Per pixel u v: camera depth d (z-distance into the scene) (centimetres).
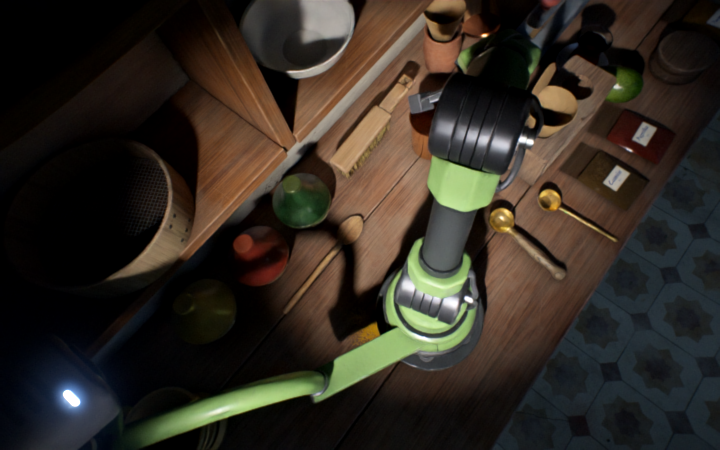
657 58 92.7
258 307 83.8
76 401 35.4
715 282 159.6
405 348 65.2
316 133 93.5
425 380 77.0
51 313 49.1
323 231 88.2
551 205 86.4
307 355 80.0
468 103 31.9
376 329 80.6
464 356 73.5
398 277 66.6
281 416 76.7
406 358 74.0
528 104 31.7
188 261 83.7
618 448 143.8
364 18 60.9
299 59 58.5
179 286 86.3
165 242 47.2
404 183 90.7
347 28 56.9
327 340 80.6
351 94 95.8
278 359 80.1
